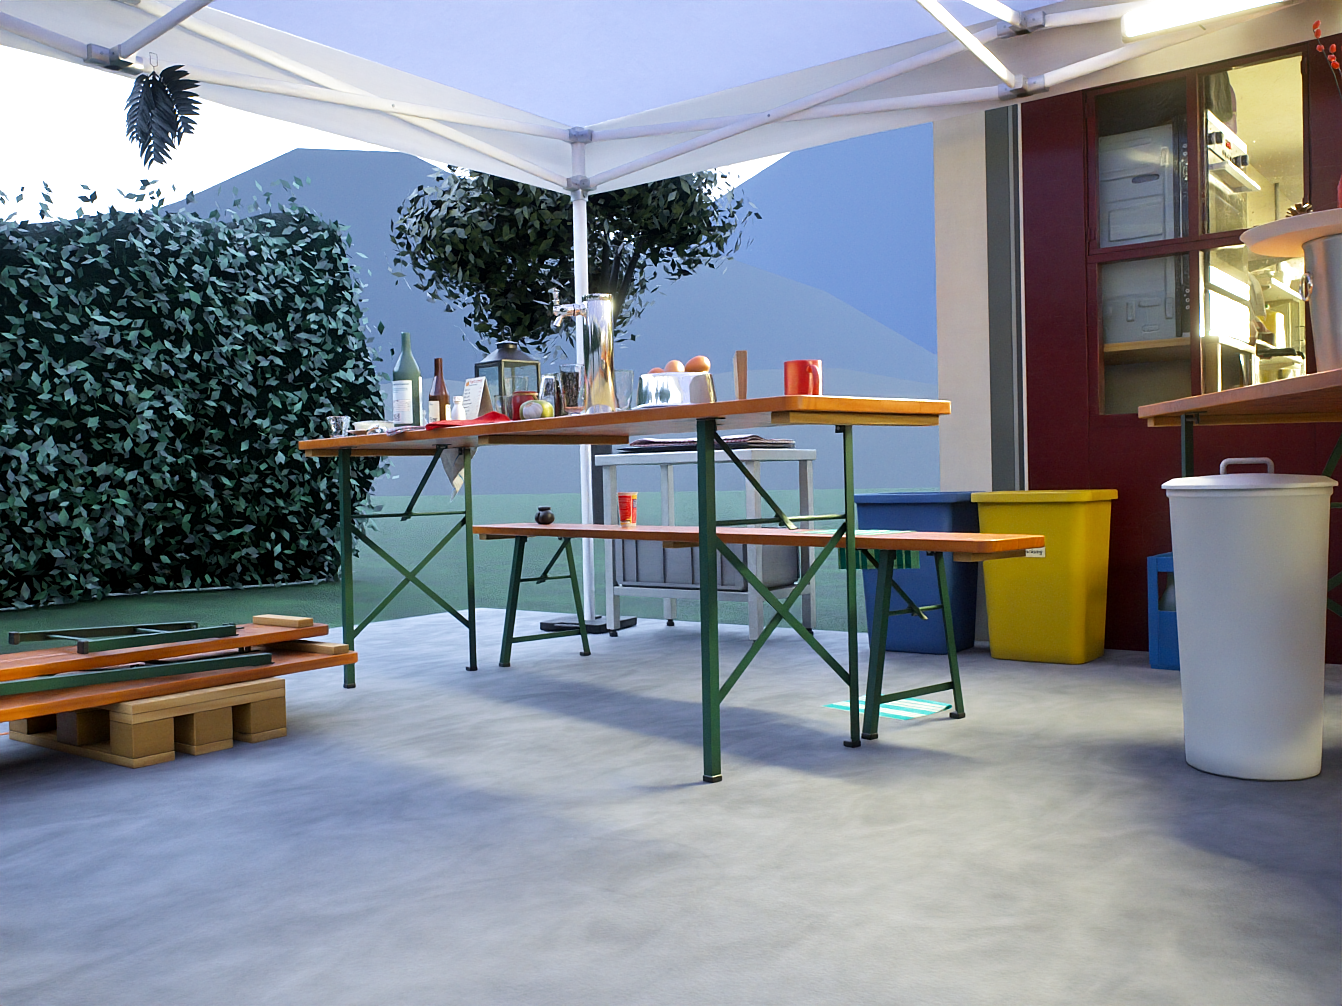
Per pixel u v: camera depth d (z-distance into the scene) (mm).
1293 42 3420
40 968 1565
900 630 4139
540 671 3914
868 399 2339
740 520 2494
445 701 3414
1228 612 2351
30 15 3260
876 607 2832
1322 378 1955
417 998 1445
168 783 2536
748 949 1570
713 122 4580
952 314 4415
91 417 6723
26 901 1823
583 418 2689
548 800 2327
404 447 3858
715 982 1470
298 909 1759
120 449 6705
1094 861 1889
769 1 3992
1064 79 3751
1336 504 2659
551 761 2651
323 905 1773
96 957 1597
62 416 6624
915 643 4108
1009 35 3870
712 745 2428
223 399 7362
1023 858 1912
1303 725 2337
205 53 3678
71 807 2361
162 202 7208
